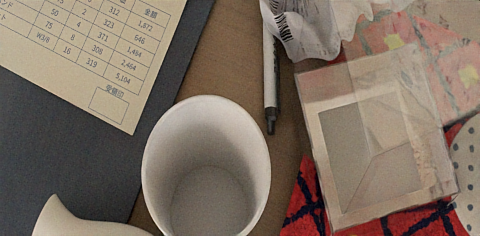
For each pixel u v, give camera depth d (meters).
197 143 0.459
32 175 0.492
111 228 0.430
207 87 0.516
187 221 0.477
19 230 0.480
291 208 0.485
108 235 0.424
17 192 0.488
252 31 0.530
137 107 0.507
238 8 0.536
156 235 0.483
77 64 0.517
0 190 0.488
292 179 0.496
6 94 0.510
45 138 0.500
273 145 0.503
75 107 0.507
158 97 0.510
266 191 0.397
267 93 0.506
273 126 0.501
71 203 0.486
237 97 0.514
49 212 0.441
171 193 0.477
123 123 0.503
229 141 0.451
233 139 0.445
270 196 0.492
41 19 0.528
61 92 0.510
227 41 0.528
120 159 0.496
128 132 0.501
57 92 0.510
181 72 0.516
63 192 0.488
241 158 0.456
